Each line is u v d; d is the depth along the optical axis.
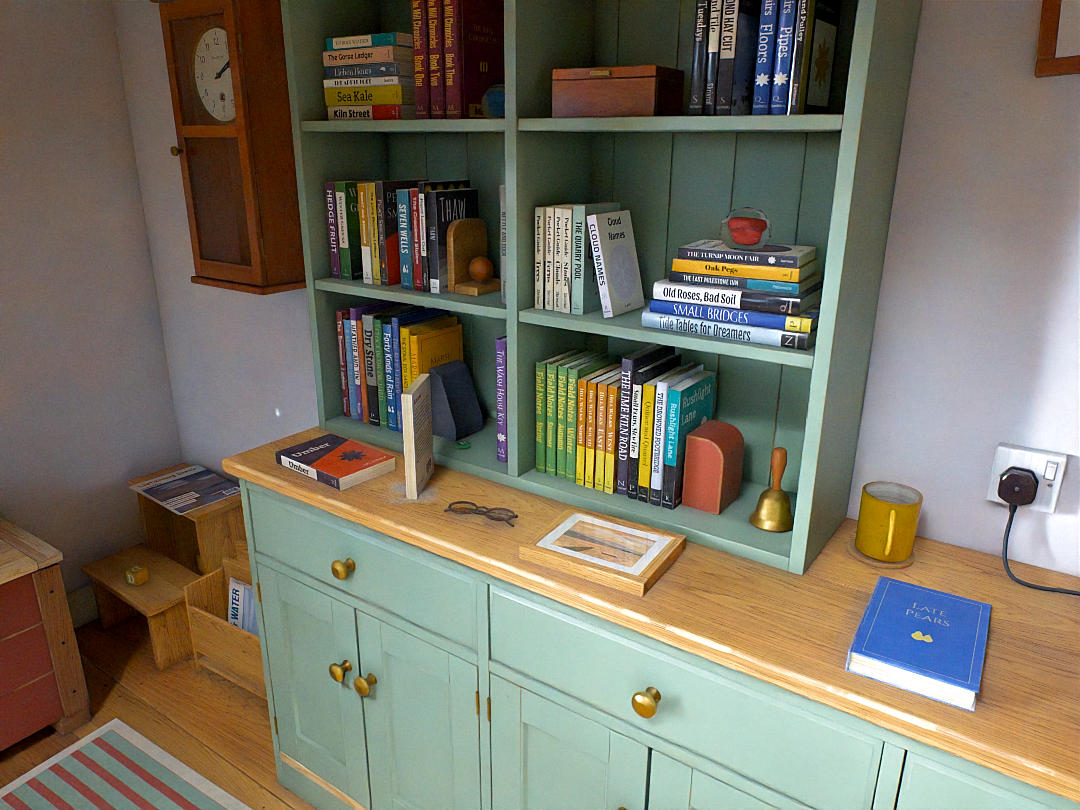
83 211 2.159
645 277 1.397
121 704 2.037
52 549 1.835
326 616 1.494
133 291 2.315
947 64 1.064
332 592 1.461
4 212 2.004
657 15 1.262
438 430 1.581
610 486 1.330
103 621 2.336
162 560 2.318
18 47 1.961
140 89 2.142
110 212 2.219
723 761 1.037
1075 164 1.012
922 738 0.848
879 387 1.227
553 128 1.173
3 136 1.971
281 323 2.056
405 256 1.464
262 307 2.085
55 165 2.080
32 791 1.757
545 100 1.253
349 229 1.543
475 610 1.247
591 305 1.290
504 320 1.608
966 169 1.083
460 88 1.306
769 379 1.314
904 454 1.232
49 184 2.077
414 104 1.405
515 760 1.284
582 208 1.220
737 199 1.266
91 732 1.940
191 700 2.052
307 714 1.648
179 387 2.436
